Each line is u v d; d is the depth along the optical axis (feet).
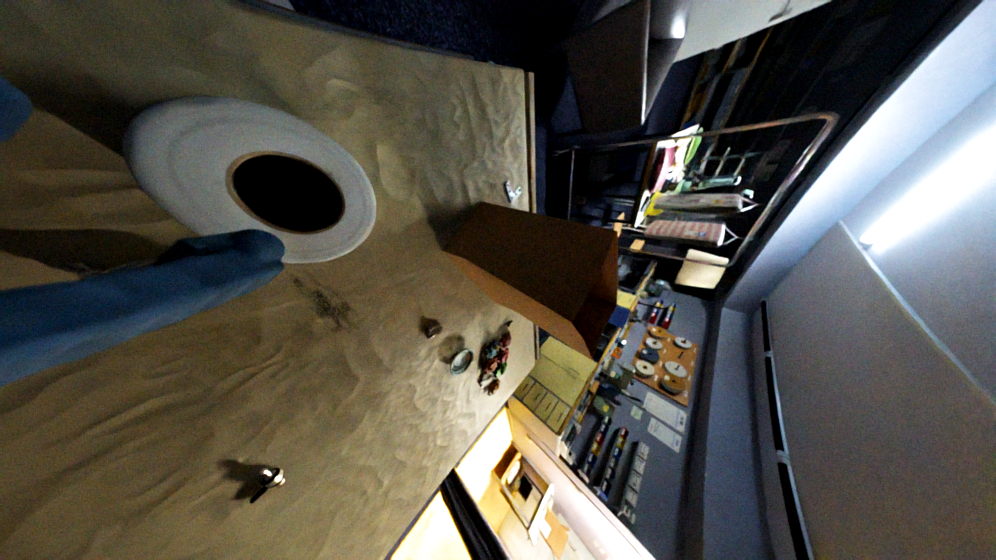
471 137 1.518
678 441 8.413
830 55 13.928
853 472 4.749
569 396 8.299
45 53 0.645
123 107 0.703
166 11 0.711
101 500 0.926
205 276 0.448
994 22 6.449
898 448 4.328
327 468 1.514
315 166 0.742
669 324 12.425
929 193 5.996
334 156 0.769
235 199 0.648
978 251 4.710
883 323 5.374
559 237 1.239
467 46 3.842
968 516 3.587
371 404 1.603
